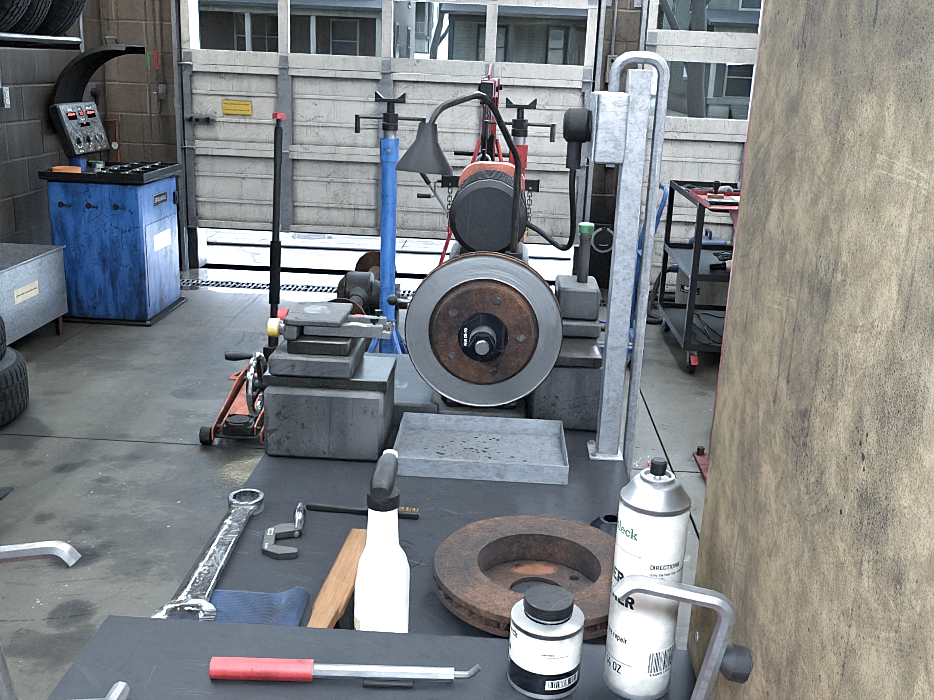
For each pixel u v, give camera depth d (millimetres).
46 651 2447
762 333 792
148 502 3279
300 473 1702
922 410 489
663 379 4839
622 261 1729
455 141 6522
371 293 4955
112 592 2726
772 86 800
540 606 924
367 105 6479
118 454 3657
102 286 5344
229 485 3432
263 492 1622
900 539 507
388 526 1078
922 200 502
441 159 1634
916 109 515
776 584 719
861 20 603
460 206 1904
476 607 1212
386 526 1077
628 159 1679
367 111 6491
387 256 3712
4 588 2722
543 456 1820
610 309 1755
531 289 1736
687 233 6633
